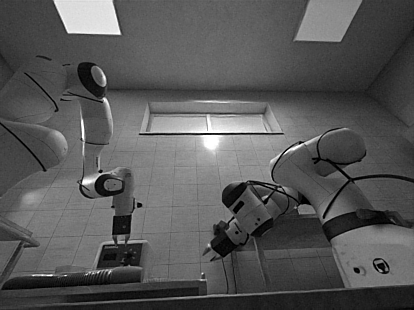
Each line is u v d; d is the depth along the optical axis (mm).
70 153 1736
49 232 1258
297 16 2048
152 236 1269
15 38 2062
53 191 1465
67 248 1197
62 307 129
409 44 2239
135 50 2217
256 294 149
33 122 517
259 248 715
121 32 2036
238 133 2016
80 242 1225
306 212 1437
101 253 919
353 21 2112
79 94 644
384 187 1628
